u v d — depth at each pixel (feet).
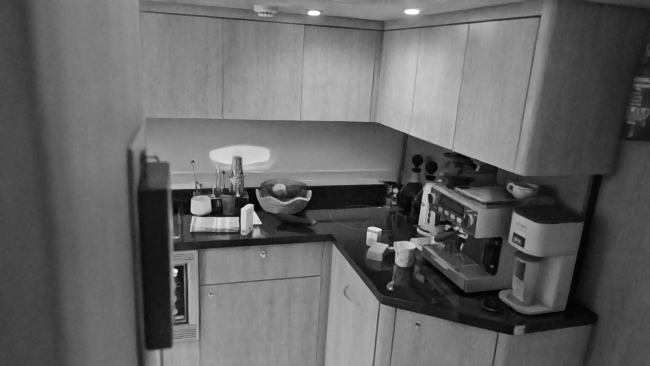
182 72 7.136
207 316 7.104
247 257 7.025
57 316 0.863
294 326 7.601
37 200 0.804
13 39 0.730
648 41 4.673
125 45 2.068
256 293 7.236
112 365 1.505
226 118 7.518
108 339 1.440
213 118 7.459
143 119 2.931
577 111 4.700
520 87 4.720
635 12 4.571
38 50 0.758
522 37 4.676
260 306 7.319
